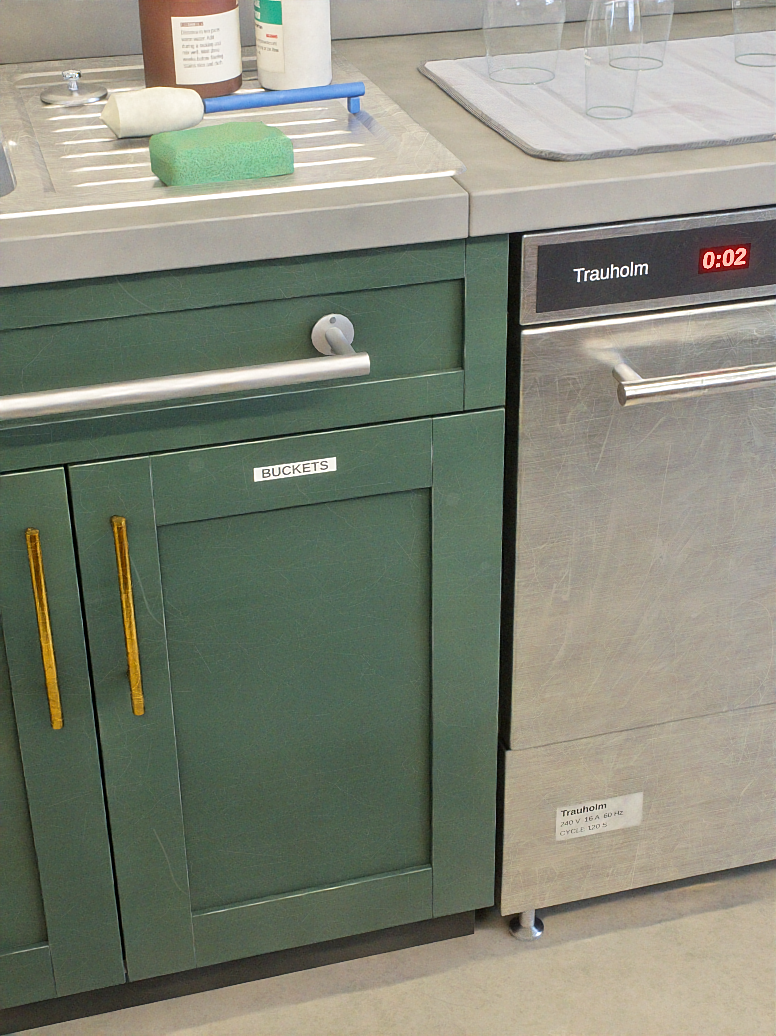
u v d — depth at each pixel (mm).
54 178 1441
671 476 1596
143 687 1539
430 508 1543
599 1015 1792
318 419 1461
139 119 1516
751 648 1726
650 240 1469
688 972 1847
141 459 1431
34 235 1297
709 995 1816
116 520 1407
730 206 1455
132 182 1428
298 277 1394
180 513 1466
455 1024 1782
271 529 1509
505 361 1487
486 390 1495
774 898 1951
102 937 1663
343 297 1422
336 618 1574
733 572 1672
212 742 1600
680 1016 1789
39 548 1396
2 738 1532
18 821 1580
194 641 1541
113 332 1379
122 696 1538
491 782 1712
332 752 1646
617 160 1455
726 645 1714
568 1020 1786
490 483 1542
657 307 1505
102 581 1476
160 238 1324
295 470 1477
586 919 1923
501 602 1659
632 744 1755
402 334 1454
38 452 1402
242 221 1336
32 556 1396
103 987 1694
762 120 1538
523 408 1515
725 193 1447
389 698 1635
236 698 1584
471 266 1434
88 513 1441
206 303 1382
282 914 1716
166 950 1694
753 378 1496
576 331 1492
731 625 1704
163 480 1446
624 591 1645
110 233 1311
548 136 1501
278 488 1482
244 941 1718
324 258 1392
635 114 1565
